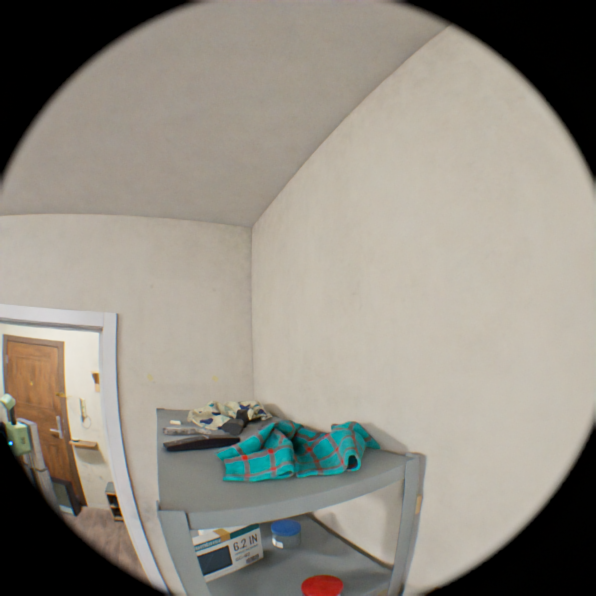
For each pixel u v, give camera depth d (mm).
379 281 565
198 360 1127
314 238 809
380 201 565
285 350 939
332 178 735
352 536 534
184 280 1166
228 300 1236
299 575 390
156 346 1061
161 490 293
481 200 351
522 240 292
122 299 1030
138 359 1016
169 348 1084
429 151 436
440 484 367
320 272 771
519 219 294
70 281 929
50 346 2382
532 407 259
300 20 356
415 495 381
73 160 651
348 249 663
